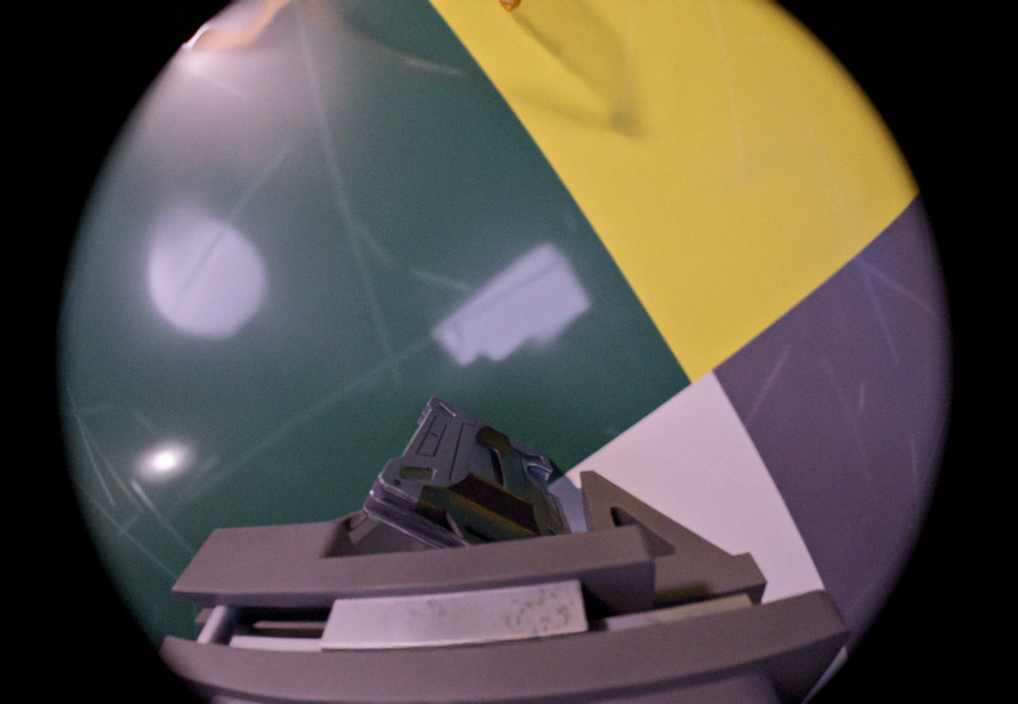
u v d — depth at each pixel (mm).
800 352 181
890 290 179
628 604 61
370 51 156
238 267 167
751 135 166
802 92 163
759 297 177
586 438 183
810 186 170
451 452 126
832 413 186
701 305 176
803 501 193
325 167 162
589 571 57
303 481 181
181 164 159
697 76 162
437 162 164
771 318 178
